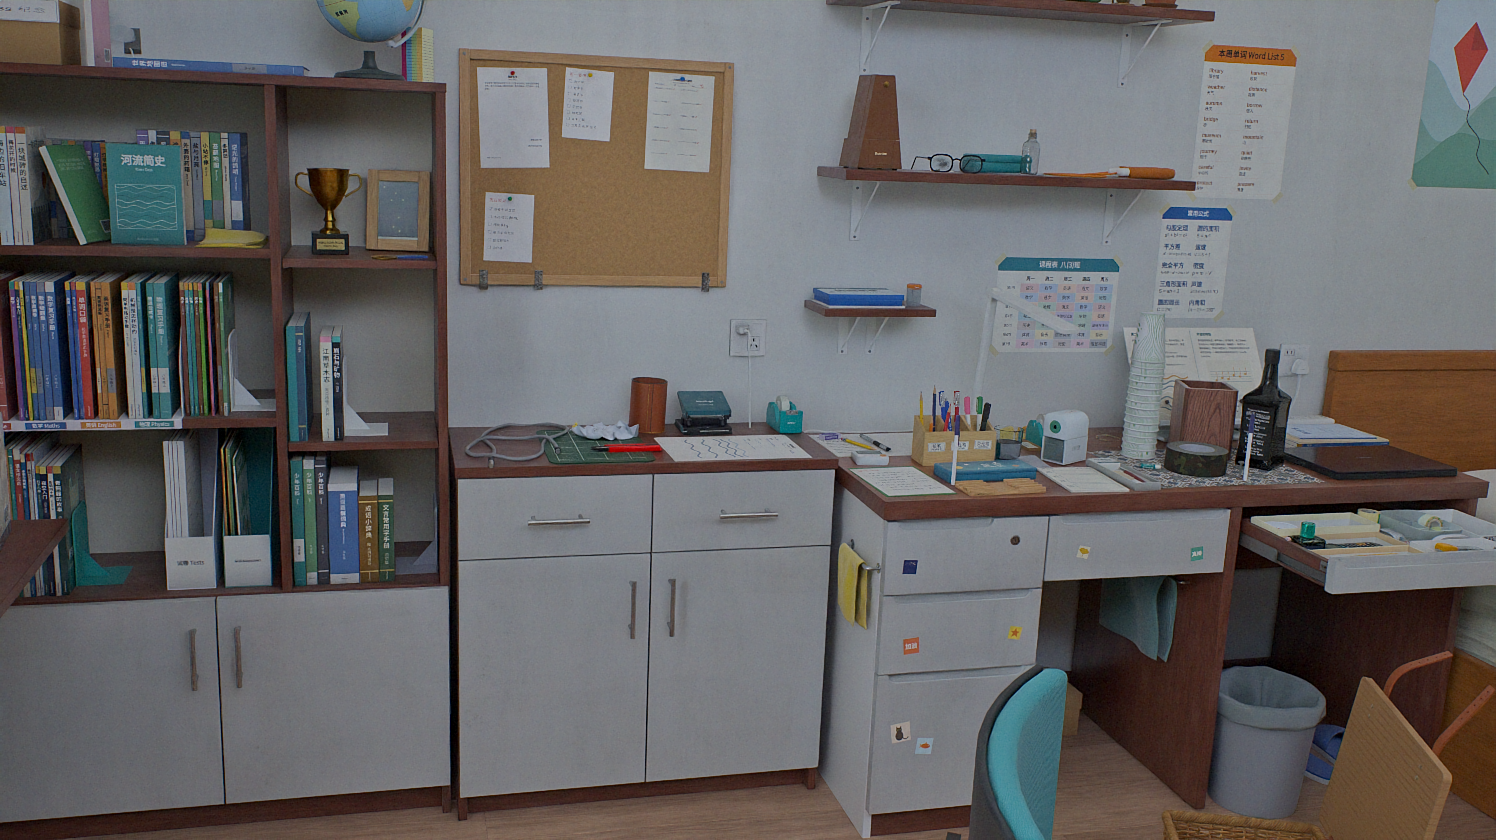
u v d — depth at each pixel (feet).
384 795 9.321
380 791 9.308
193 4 8.789
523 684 9.086
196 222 8.562
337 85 8.130
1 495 7.262
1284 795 9.701
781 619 9.467
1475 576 8.727
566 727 9.235
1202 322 11.225
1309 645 11.573
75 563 8.622
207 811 9.030
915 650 8.933
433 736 9.144
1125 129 10.662
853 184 10.177
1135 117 10.661
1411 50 11.157
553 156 9.547
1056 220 10.684
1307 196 11.214
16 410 8.290
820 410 10.533
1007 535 8.918
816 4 9.821
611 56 9.478
